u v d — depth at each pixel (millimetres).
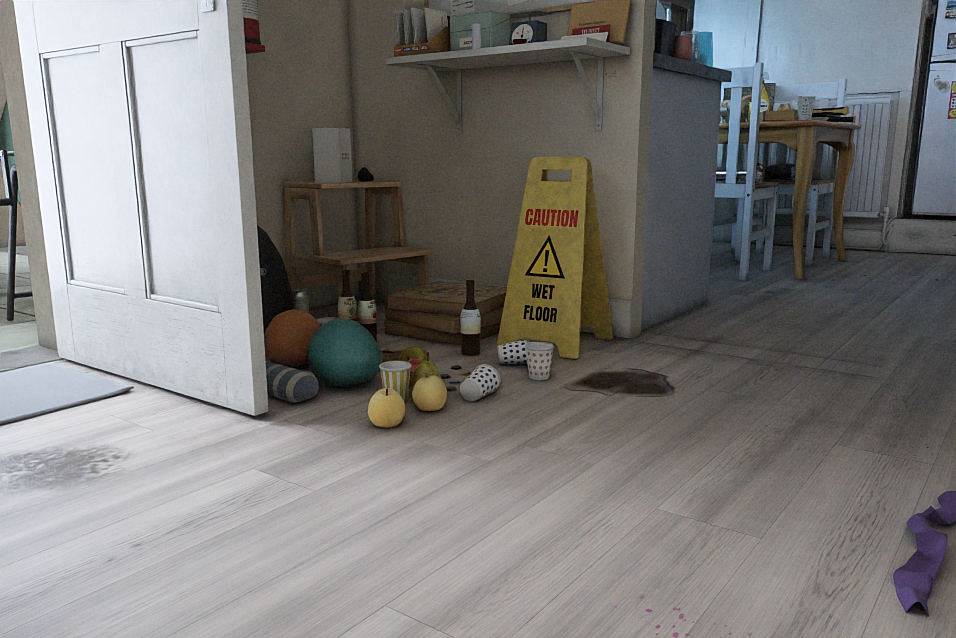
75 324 2203
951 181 4595
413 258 2944
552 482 1434
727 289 3477
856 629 995
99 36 1880
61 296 2224
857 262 4320
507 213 2759
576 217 2307
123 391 1976
